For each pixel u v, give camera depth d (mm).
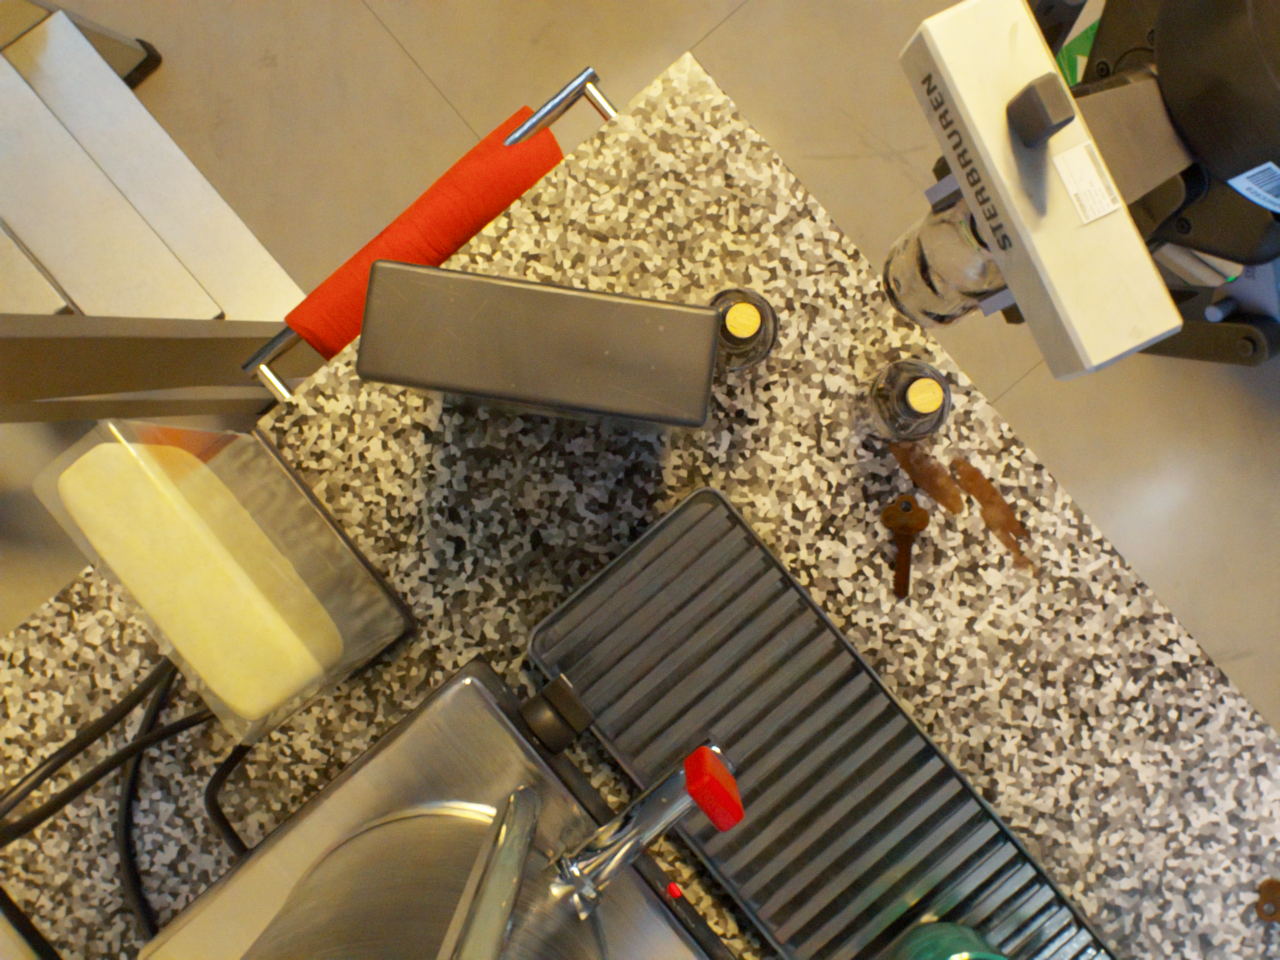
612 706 768
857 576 785
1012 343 1687
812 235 787
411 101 1690
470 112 1690
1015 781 784
